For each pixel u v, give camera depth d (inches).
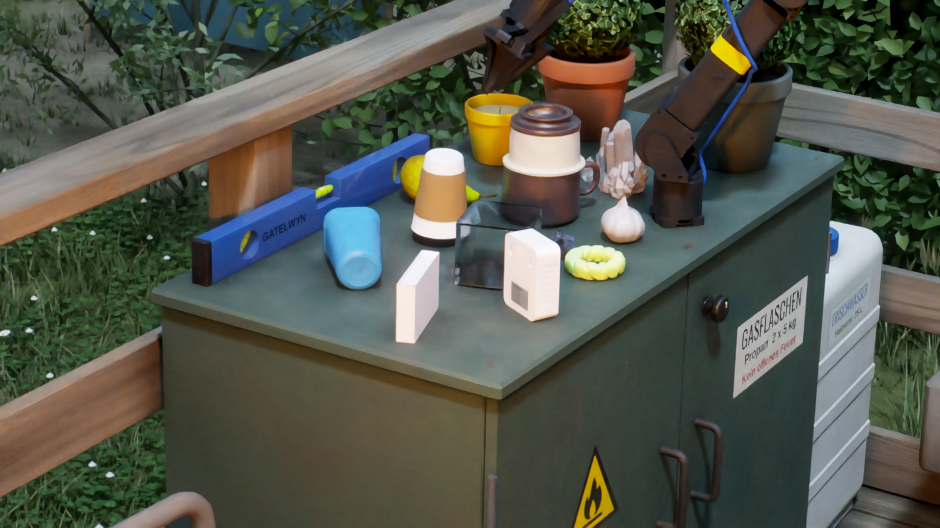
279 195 103.74
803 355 120.48
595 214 108.65
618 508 103.17
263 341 95.37
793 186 114.23
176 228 230.95
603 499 101.50
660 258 103.85
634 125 121.70
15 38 230.69
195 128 97.81
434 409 92.30
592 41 115.77
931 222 207.42
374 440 94.17
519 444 93.18
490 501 91.99
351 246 97.59
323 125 233.94
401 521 94.74
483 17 117.05
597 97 117.41
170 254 219.87
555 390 95.15
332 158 258.61
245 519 98.66
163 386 100.27
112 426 97.58
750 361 113.92
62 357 201.59
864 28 202.13
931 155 137.47
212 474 98.79
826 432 133.79
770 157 118.21
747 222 109.25
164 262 220.83
